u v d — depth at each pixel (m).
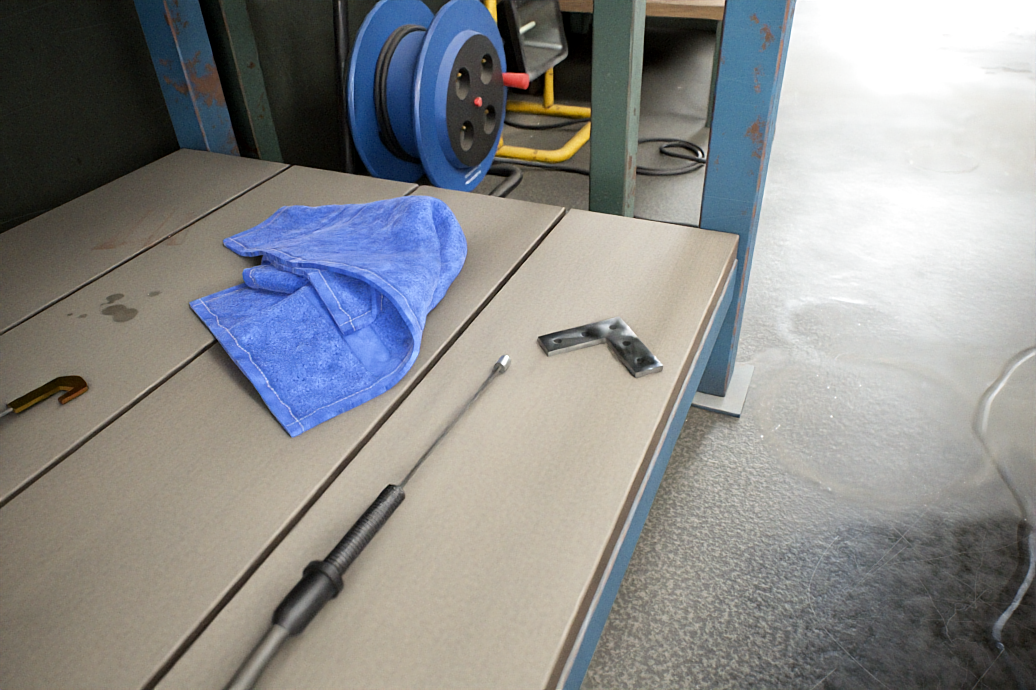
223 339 0.473
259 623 0.323
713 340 0.568
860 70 1.547
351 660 0.307
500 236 0.611
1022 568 0.539
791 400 0.700
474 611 0.324
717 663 0.488
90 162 0.778
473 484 0.385
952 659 0.484
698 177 1.130
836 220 0.998
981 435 0.653
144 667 0.307
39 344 0.506
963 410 0.680
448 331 0.501
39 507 0.383
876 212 1.013
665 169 1.144
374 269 0.488
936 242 0.939
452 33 0.911
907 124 1.282
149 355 0.490
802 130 1.276
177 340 0.504
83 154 0.769
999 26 1.800
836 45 1.712
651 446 0.413
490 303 0.528
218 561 0.351
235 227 0.643
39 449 0.419
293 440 0.418
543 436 0.413
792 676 0.479
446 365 0.470
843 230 0.974
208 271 0.581
